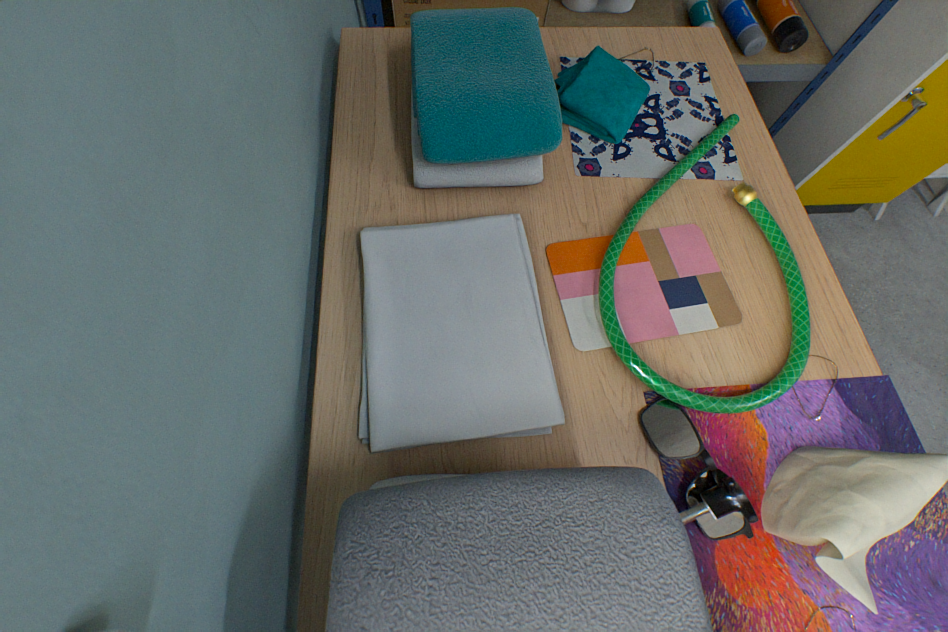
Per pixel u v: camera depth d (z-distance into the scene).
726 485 0.355
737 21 1.113
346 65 0.602
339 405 0.411
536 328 0.435
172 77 0.245
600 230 0.508
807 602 0.362
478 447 0.402
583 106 0.552
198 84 0.273
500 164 0.497
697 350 0.452
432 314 0.437
